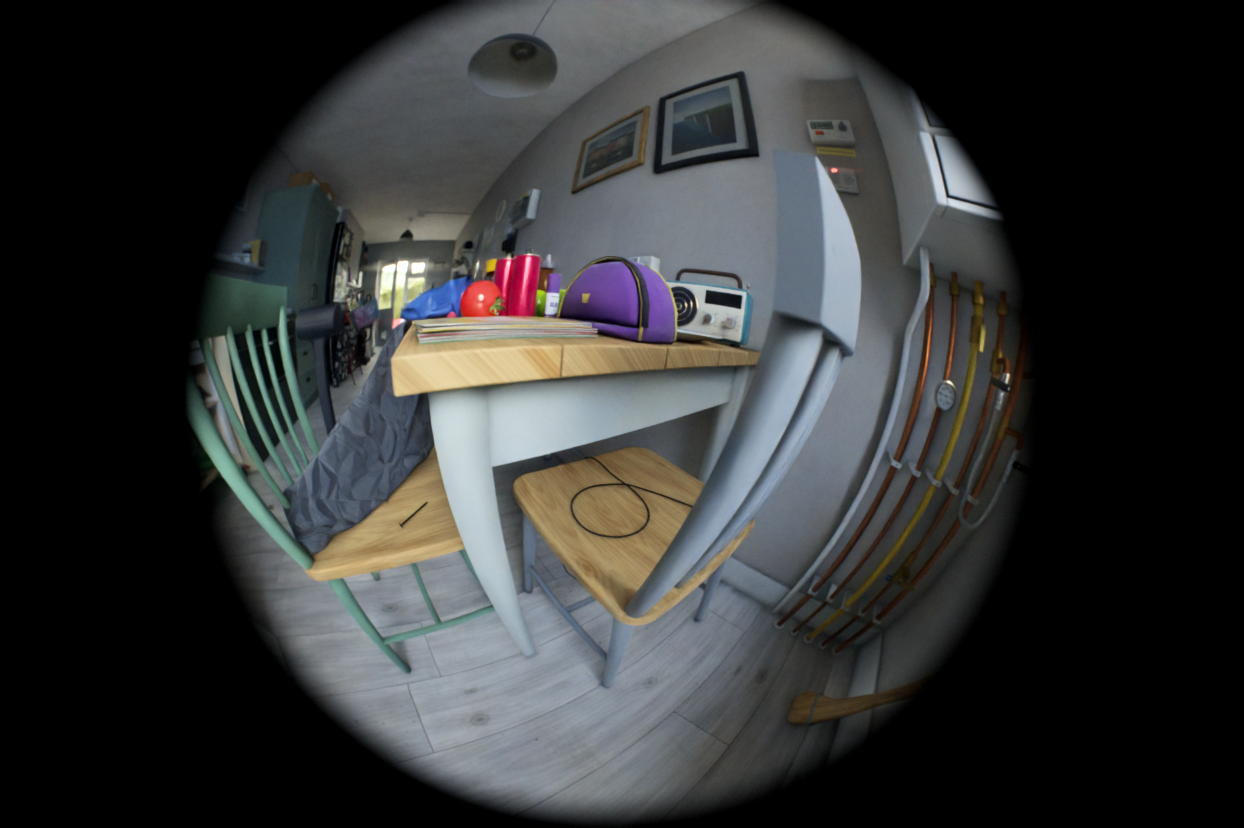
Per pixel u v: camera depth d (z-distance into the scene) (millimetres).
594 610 603
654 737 192
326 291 1397
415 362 140
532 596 616
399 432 399
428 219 3125
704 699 287
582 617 573
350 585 339
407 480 404
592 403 319
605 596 278
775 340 100
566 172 1155
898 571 225
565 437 306
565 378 283
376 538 243
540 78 353
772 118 337
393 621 329
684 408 462
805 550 513
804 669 279
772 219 494
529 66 298
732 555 708
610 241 970
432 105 632
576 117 1021
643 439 971
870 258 318
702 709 257
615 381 333
